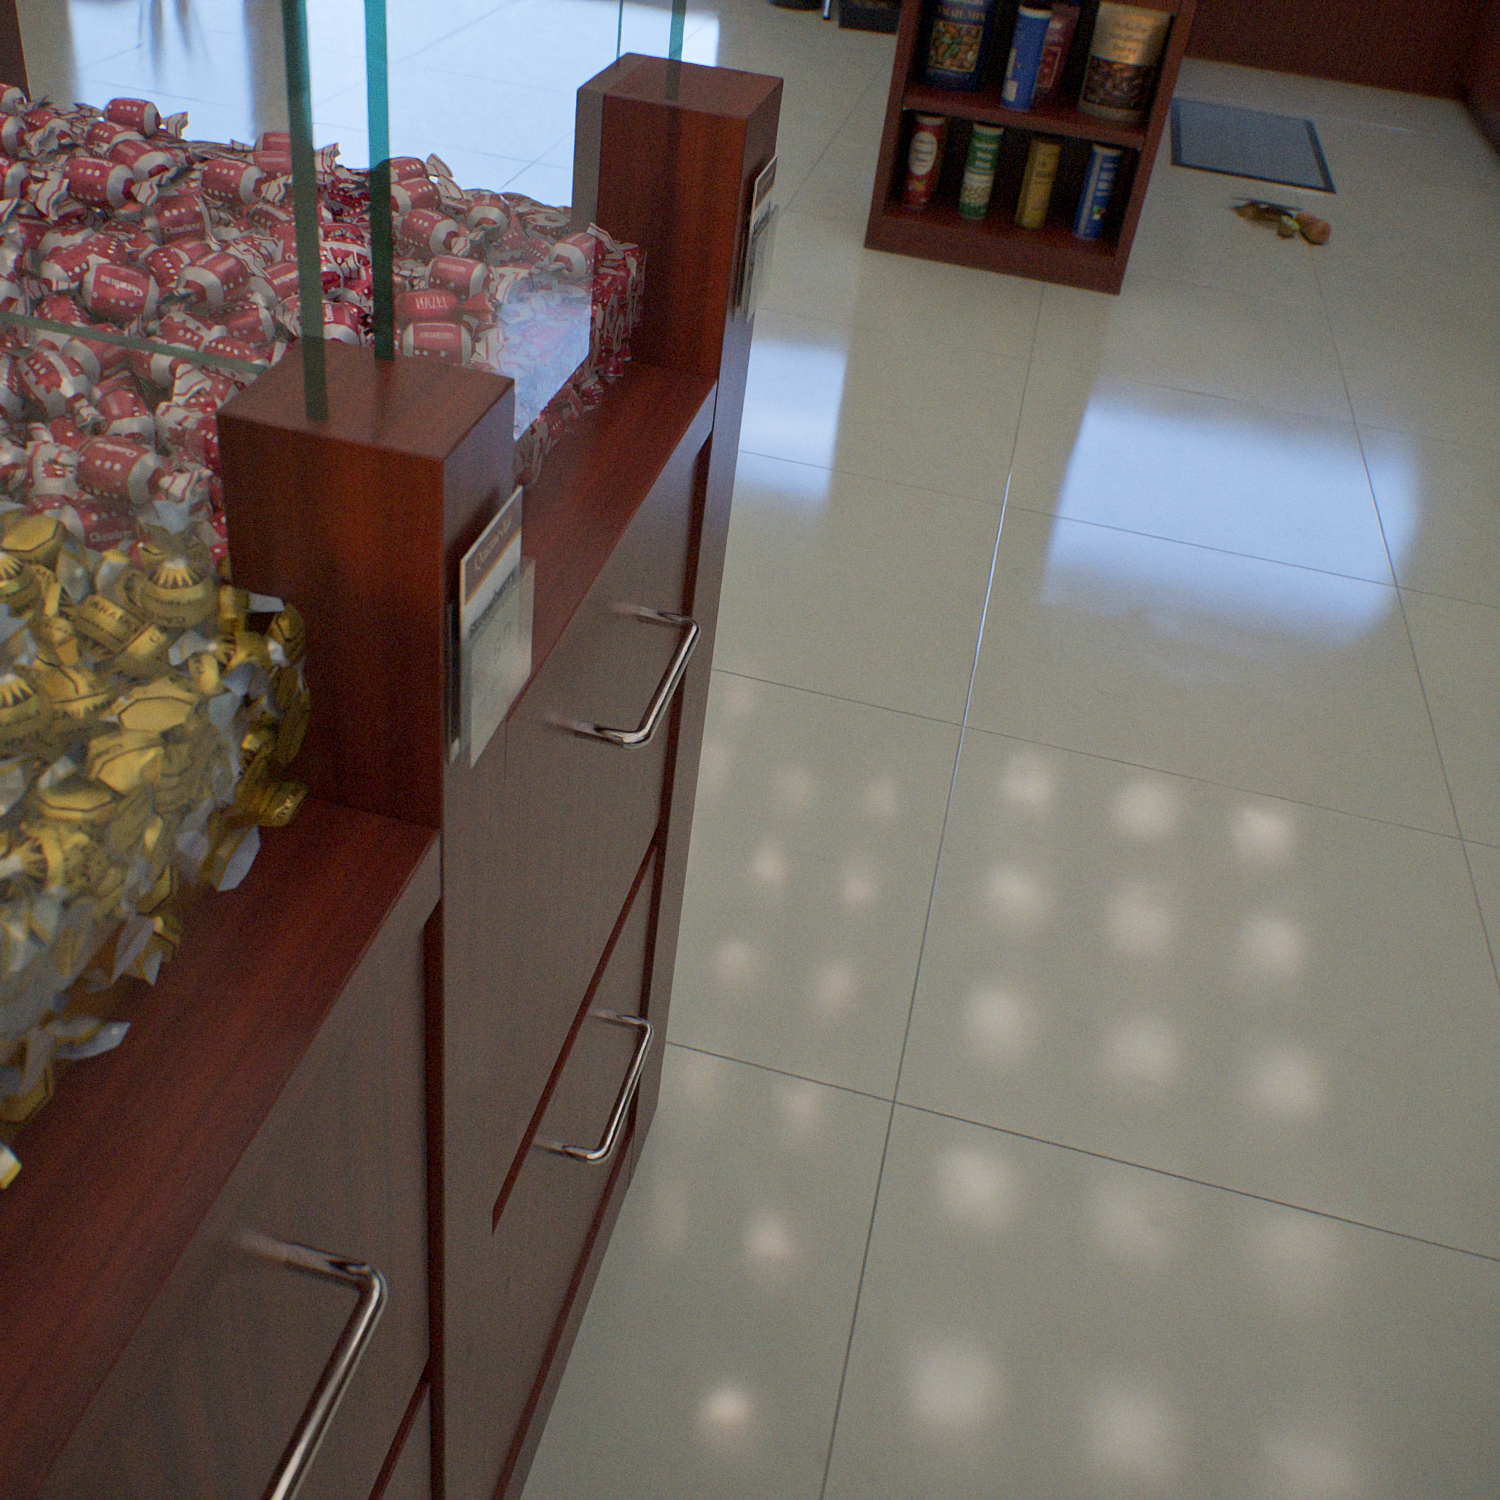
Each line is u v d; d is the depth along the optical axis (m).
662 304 0.856
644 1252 1.267
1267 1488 1.159
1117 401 2.815
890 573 2.217
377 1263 0.601
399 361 0.504
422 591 0.481
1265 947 1.651
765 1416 1.163
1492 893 1.767
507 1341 0.928
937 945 1.600
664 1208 1.304
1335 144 4.556
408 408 0.477
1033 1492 1.138
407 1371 0.690
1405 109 5.038
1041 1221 1.334
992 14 3.155
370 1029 0.525
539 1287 1.001
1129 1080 1.476
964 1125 1.411
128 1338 0.374
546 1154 0.917
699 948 1.559
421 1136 0.623
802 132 4.049
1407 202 4.122
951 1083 1.450
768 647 2.025
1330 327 3.261
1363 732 2.011
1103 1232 1.331
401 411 0.475
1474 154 4.638
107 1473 0.392
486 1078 0.689
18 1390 0.360
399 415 0.472
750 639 2.036
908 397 2.729
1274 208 3.911
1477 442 2.838
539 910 0.747
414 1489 0.761
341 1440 0.606
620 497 0.746
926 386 2.778
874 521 2.340
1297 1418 1.208
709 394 0.858
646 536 0.774
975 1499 1.129
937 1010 1.524
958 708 1.957
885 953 1.582
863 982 1.545
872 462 2.503
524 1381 1.027
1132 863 1.742
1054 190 3.517
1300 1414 1.212
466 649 0.500
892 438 2.585
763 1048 1.460
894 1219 1.319
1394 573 2.382
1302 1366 1.246
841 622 2.094
